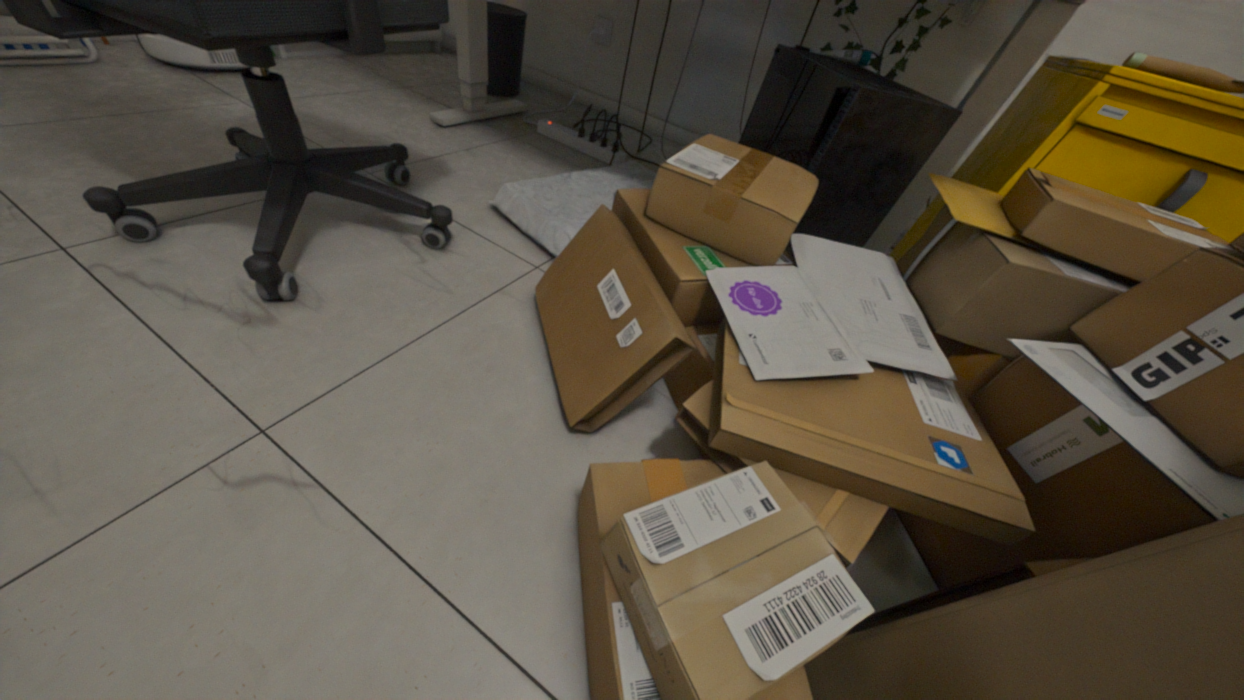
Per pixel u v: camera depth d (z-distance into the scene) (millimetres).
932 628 329
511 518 539
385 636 429
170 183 731
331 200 982
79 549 430
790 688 354
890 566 595
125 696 365
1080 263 571
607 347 615
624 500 445
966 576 547
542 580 494
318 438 564
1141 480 401
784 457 443
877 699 372
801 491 447
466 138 1411
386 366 672
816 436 457
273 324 687
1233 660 193
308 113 1305
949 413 530
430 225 899
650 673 341
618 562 361
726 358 521
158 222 810
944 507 433
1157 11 1043
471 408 646
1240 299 381
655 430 686
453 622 448
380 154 992
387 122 1376
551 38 1913
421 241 936
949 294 614
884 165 819
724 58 1592
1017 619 275
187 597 420
